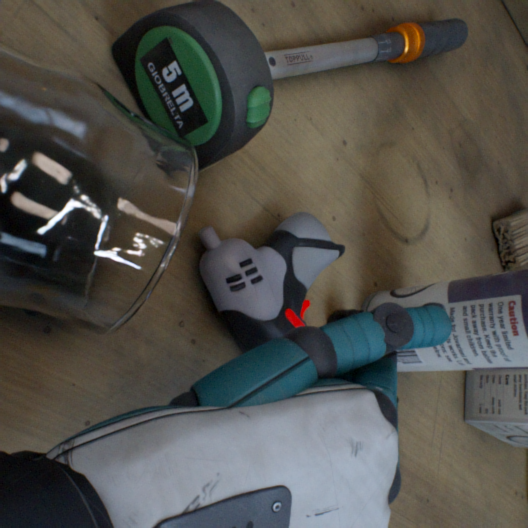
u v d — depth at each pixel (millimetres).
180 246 299
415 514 405
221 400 163
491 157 591
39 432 237
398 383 417
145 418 153
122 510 135
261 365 173
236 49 256
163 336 283
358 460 168
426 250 475
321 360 185
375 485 174
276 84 374
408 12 512
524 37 690
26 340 238
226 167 331
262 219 345
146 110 287
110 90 285
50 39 268
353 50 406
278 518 155
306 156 384
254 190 344
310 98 397
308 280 322
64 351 248
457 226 519
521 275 329
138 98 290
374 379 196
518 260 556
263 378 169
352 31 446
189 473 143
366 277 410
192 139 277
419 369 381
